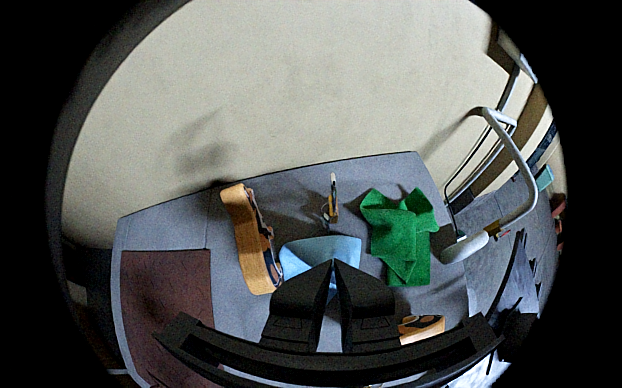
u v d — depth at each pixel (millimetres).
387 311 53
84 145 105
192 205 360
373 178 324
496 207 688
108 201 312
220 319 232
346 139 318
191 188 379
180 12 53
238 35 119
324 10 102
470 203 604
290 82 200
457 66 135
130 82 99
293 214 313
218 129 249
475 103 195
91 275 853
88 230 481
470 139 310
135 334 181
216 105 207
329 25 123
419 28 99
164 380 116
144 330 196
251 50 144
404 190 302
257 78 185
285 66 175
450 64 138
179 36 86
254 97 212
